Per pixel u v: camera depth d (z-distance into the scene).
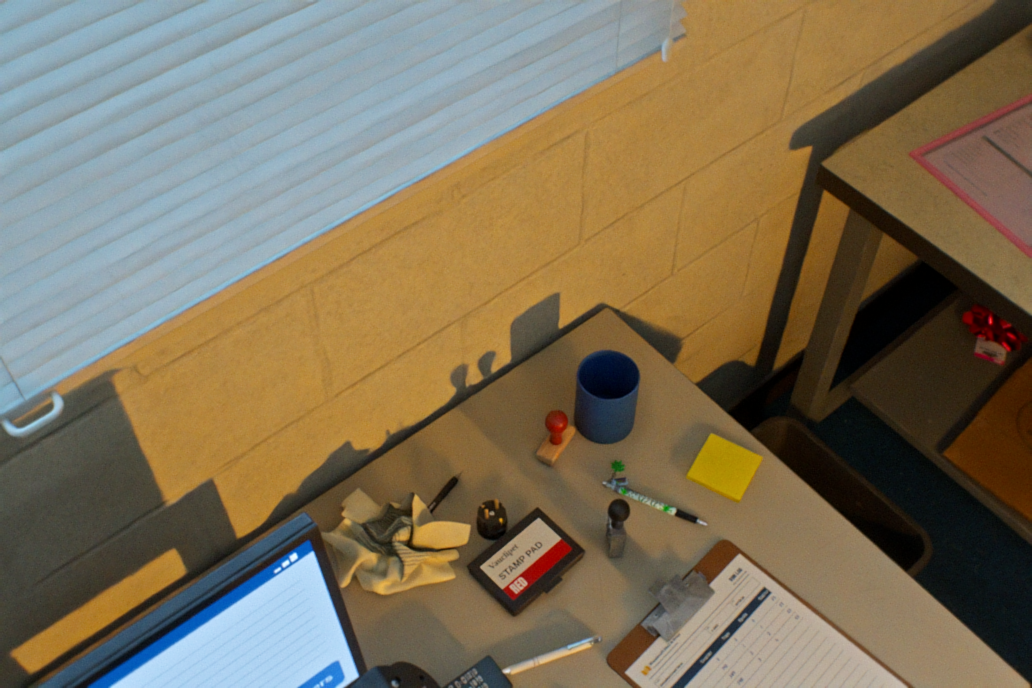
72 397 1.022
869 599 1.330
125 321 1.002
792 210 1.882
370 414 1.419
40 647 1.265
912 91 1.908
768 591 1.337
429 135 1.120
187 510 1.290
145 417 1.144
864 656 1.281
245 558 0.930
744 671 1.274
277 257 1.067
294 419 1.318
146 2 0.820
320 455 1.402
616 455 1.466
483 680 1.250
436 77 1.074
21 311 0.902
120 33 0.808
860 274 1.779
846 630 1.306
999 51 1.813
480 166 1.210
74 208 0.880
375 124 1.041
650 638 1.302
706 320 1.929
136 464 1.180
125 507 1.212
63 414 1.063
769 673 1.271
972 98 1.735
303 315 1.210
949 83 1.758
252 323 1.164
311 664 1.079
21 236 0.862
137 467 1.184
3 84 0.772
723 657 1.285
